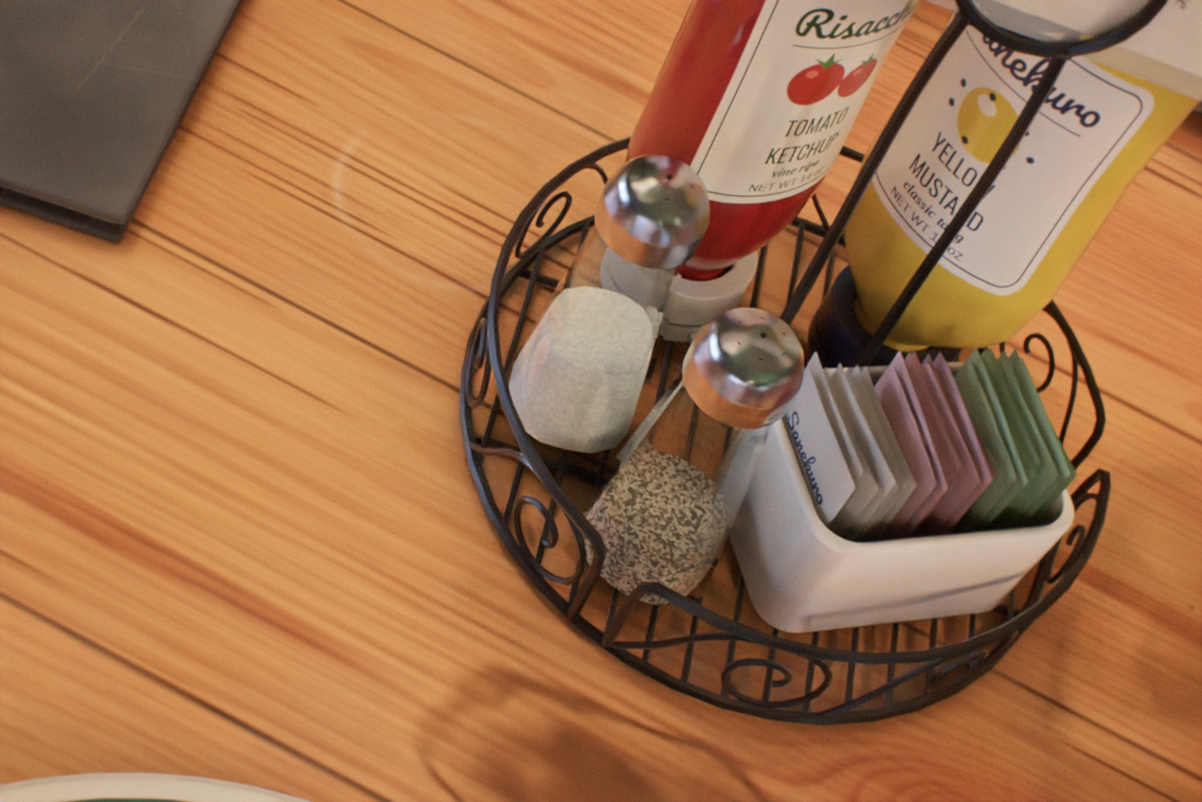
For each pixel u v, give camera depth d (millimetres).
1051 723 529
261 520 497
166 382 516
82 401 504
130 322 525
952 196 499
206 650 470
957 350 567
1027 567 511
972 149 487
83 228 536
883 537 497
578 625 499
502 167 603
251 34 608
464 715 479
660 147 501
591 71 643
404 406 533
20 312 516
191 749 453
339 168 582
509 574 509
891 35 476
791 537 485
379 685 477
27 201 536
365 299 553
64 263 531
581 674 496
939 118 494
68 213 537
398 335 549
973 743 517
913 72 692
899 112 448
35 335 513
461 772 469
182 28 582
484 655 491
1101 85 450
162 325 527
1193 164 705
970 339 533
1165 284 658
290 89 597
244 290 543
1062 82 456
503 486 526
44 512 481
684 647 510
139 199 548
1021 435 492
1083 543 517
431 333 553
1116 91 450
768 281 605
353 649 482
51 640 460
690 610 467
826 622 508
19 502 481
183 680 463
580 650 500
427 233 576
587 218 591
